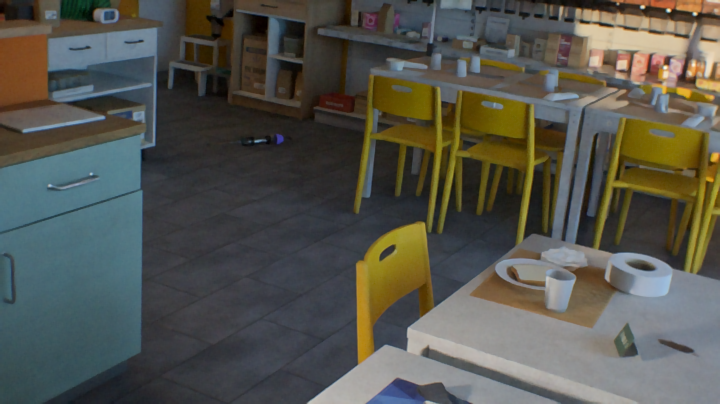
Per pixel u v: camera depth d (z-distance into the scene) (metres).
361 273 2.298
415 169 5.854
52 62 4.816
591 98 4.807
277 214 4.936
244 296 3.906
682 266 4.701
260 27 7.439
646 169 4.718
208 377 3.237
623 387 1.846
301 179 5.579
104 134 2.780
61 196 2.692
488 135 5.221
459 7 5.984
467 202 5.421
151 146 5.993
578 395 1.863
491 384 1.812
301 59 6.982
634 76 5.870
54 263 2.728
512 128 4.502
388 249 4.578
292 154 6.096
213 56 7.609
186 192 5.159
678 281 2.425
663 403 1.798
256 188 5.336
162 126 6.508
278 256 4.368
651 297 2.305
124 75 5.659
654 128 4.221
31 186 2.585
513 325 2.080
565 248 2.471
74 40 4.912
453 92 4.895
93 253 2.863
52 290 2.746
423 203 5.332
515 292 2.261
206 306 3.782
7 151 2.511
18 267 2.610
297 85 7.131
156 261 4.186
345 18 7.272
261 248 4.447
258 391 3.175
